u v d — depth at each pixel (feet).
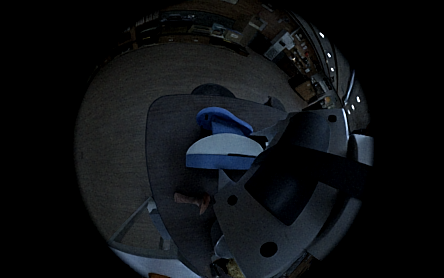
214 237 0.273
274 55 7.252
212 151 0.266
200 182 0.436
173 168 0.396
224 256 0.226
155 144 0.375
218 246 0.294
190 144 0.449
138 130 2.028
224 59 4.144
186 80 2.931
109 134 1.410
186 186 0.405
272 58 7.928
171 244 0.465
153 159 0.360
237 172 0.527
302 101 10.370
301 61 6.992
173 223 0.326
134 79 1.922
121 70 1.409
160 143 0.387
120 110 1.681
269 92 5.163
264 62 7.027
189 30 2.505
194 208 0.395
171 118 0.427
